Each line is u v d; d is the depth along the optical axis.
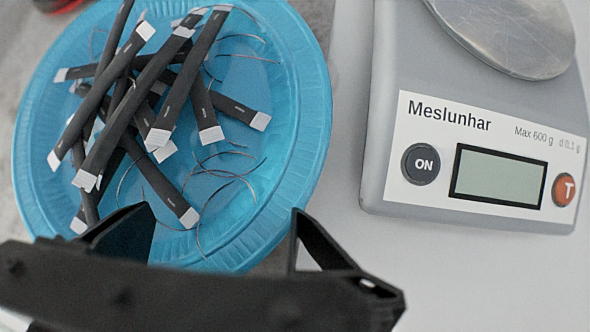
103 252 0.093
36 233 0.137
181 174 0.160
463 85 0.128
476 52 0.122
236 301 0.053
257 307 0.052
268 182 0.148
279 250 0.152
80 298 0.050
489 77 0.129
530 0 0.129
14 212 0.157
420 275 0.150
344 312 0.051
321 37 0.181
